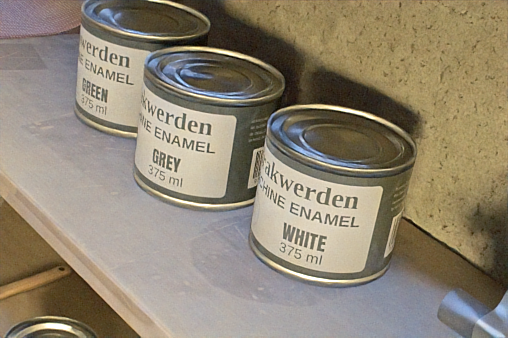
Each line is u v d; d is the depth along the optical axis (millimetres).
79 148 723
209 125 646
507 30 633
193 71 686
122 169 707
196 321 561
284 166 596
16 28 901
